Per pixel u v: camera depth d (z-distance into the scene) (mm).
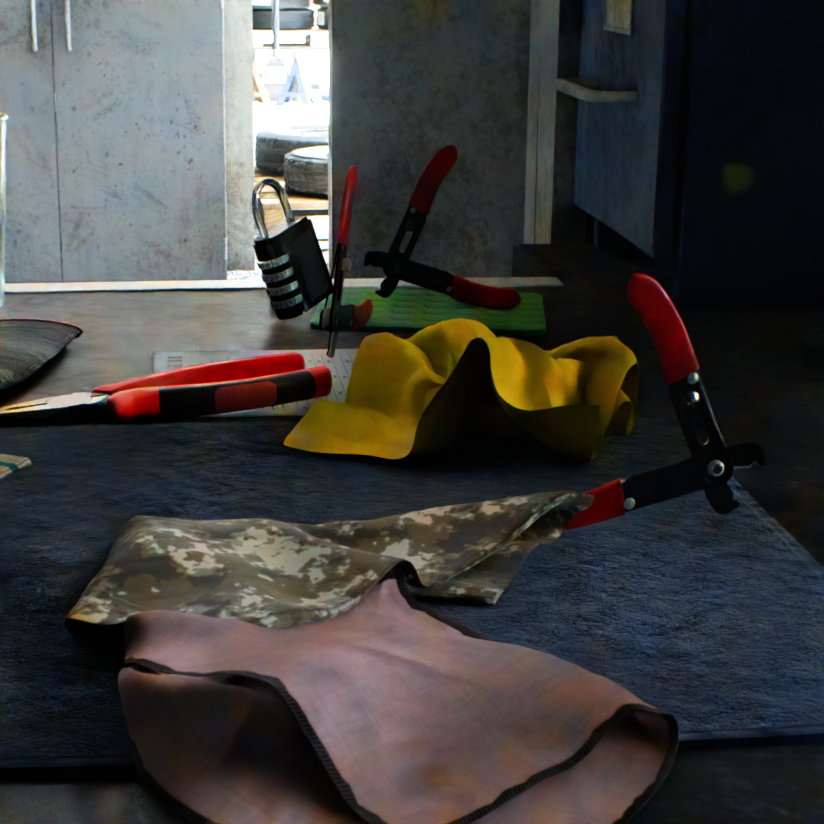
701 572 741
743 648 662
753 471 899
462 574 732
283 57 12846
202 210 3977
